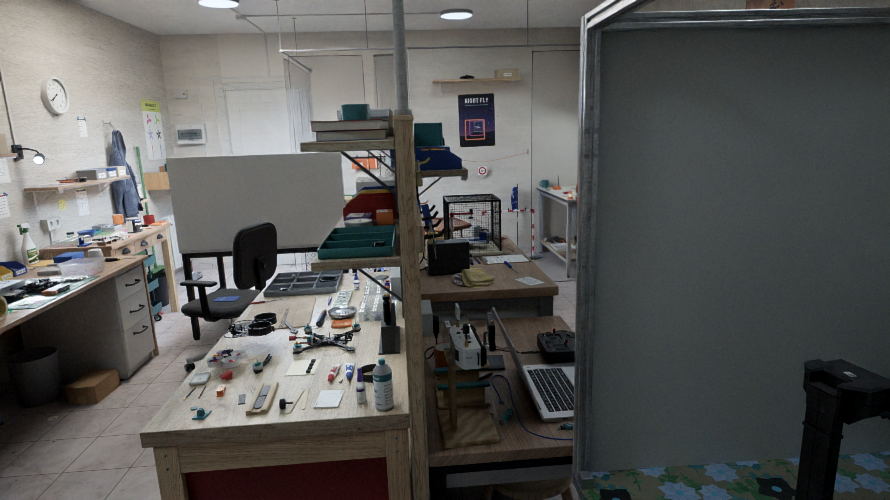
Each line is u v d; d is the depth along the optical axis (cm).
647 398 122.9
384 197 172.3
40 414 308.9
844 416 72.4
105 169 425.9
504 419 144.1
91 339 340.9
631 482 122.0
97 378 327.6
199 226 394.4
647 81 108.0
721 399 124.2
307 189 395.5
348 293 223.4
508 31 608.7
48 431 290.5
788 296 119.9
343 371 152.5
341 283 241.2
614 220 113.6
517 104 626.5
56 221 390.4
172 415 131.4
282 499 134.1
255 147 611.7
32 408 316.2
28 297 277.4
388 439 130.2
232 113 601.9
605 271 115.9
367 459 133.8
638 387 122.2
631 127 109.7
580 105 107.9
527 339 202.1
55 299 273.3
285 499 134.2
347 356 162.6
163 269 550.8
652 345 120.2
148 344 372.8
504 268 257.6
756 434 126.8
